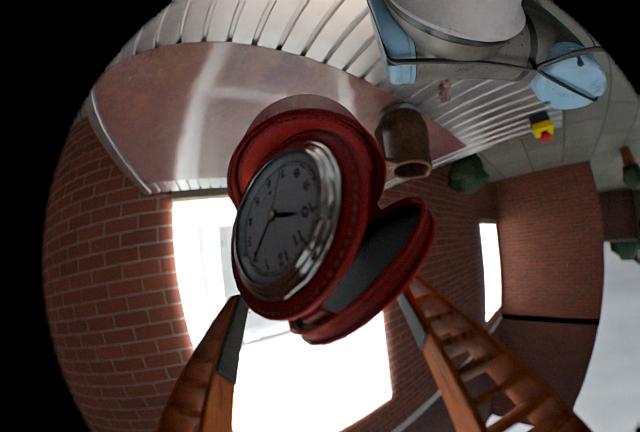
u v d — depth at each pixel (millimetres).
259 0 81
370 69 277
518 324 3272
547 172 2434
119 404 307
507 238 3342
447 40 60
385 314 1421
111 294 423
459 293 2181
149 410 436
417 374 1650
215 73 186
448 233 2066
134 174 319
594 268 1954
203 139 351
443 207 2037
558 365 2466
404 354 1540
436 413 1920
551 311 2684
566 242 2379
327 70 263
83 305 280
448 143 595
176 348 620
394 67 98
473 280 2475
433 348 54
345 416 1202
